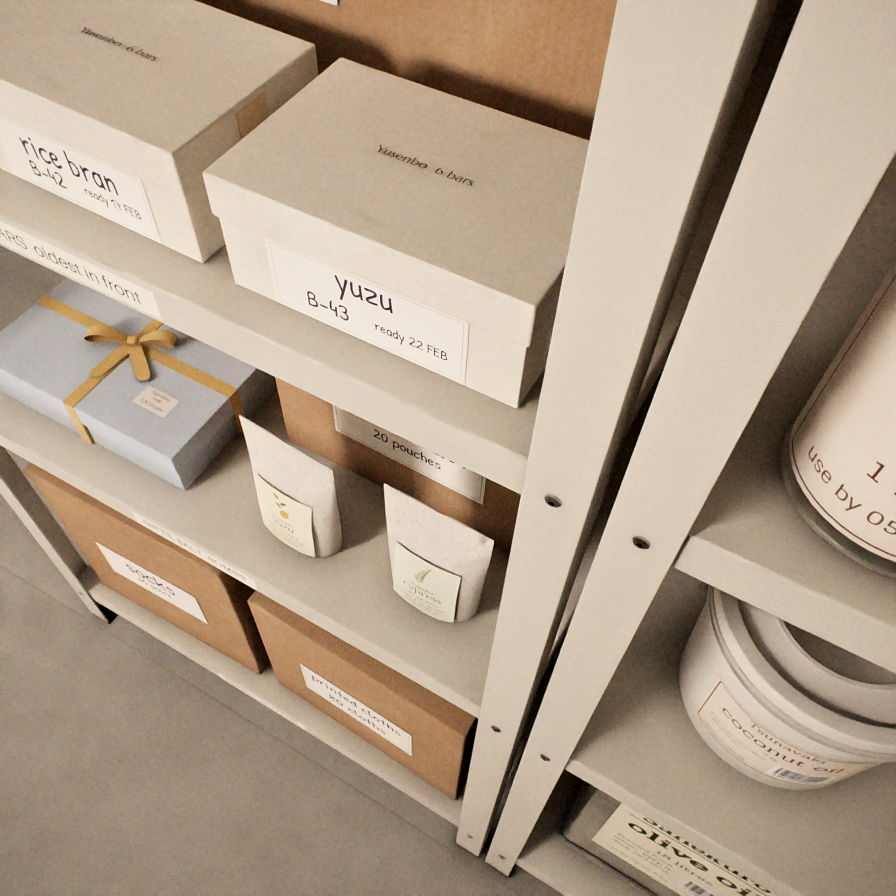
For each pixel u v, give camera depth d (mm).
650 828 826
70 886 1095
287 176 407
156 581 1052
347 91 451
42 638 1293
